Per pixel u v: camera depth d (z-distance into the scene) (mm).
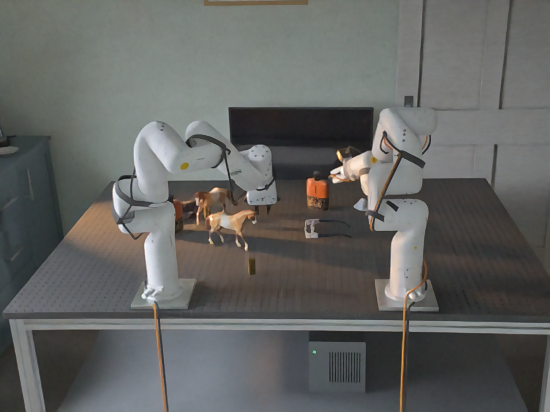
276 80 3634
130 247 2595
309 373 2625
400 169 2048
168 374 2788
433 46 3385
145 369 2826
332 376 2622
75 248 2605
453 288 2231
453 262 2398
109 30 3613
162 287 2174
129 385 2733
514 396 2603
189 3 3525
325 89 3630
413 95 3470
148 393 2682
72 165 3922
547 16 3292
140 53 3644
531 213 3667
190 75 3665
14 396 3086
